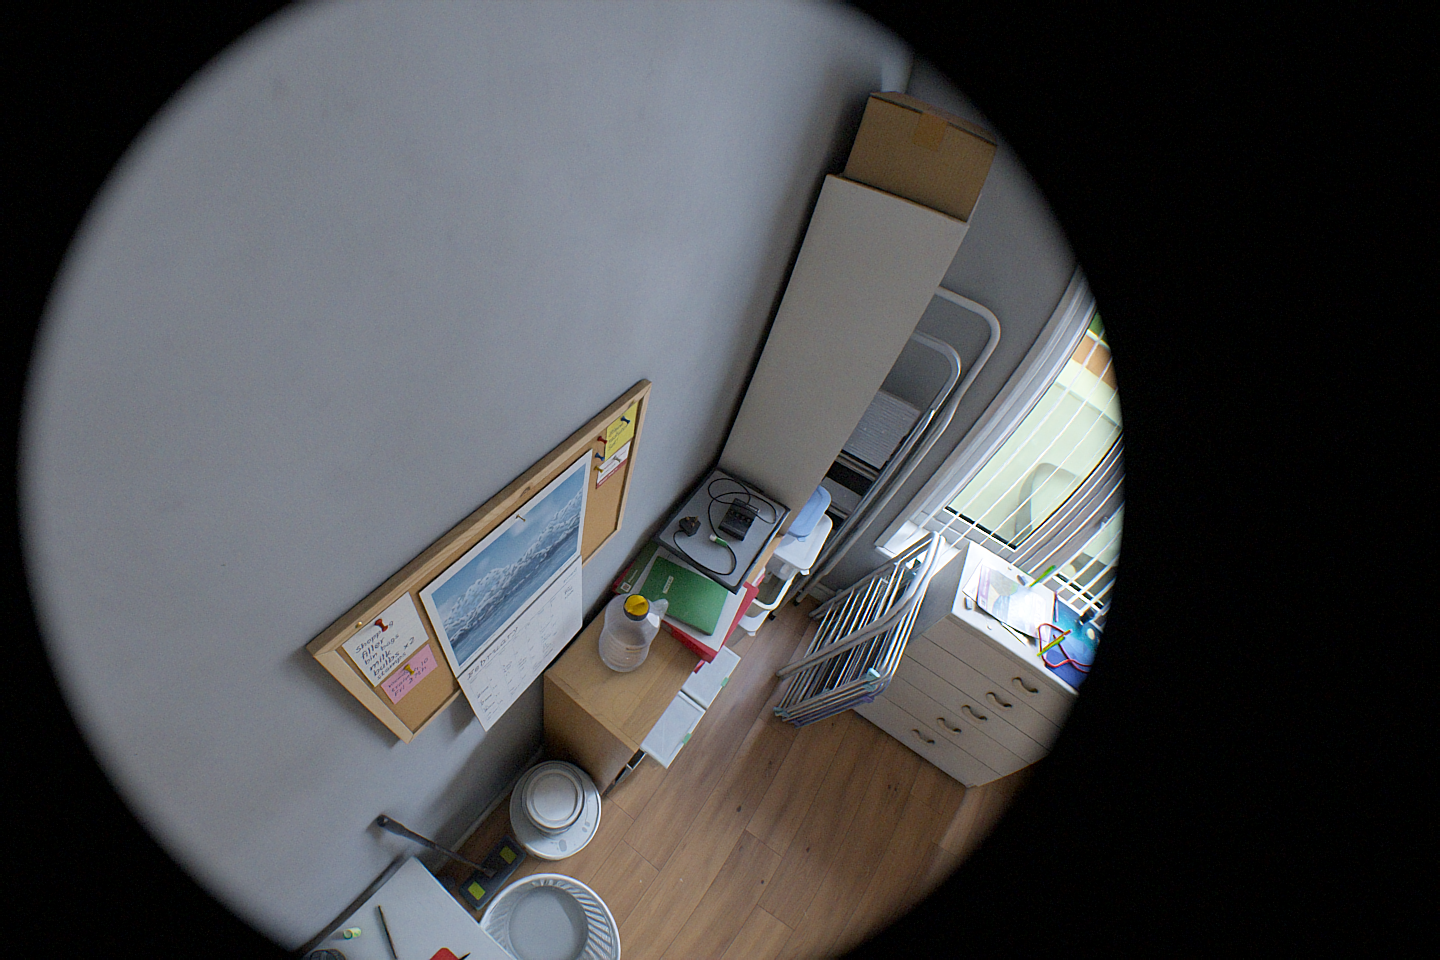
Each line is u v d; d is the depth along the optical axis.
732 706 2.120
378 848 0.970
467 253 0.353
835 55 0.654
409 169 0.280
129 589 0.271
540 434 0.580
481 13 0.252
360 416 0.356
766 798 1.865
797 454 1.276
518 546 0.669
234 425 0.280
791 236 0.945
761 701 2.137
